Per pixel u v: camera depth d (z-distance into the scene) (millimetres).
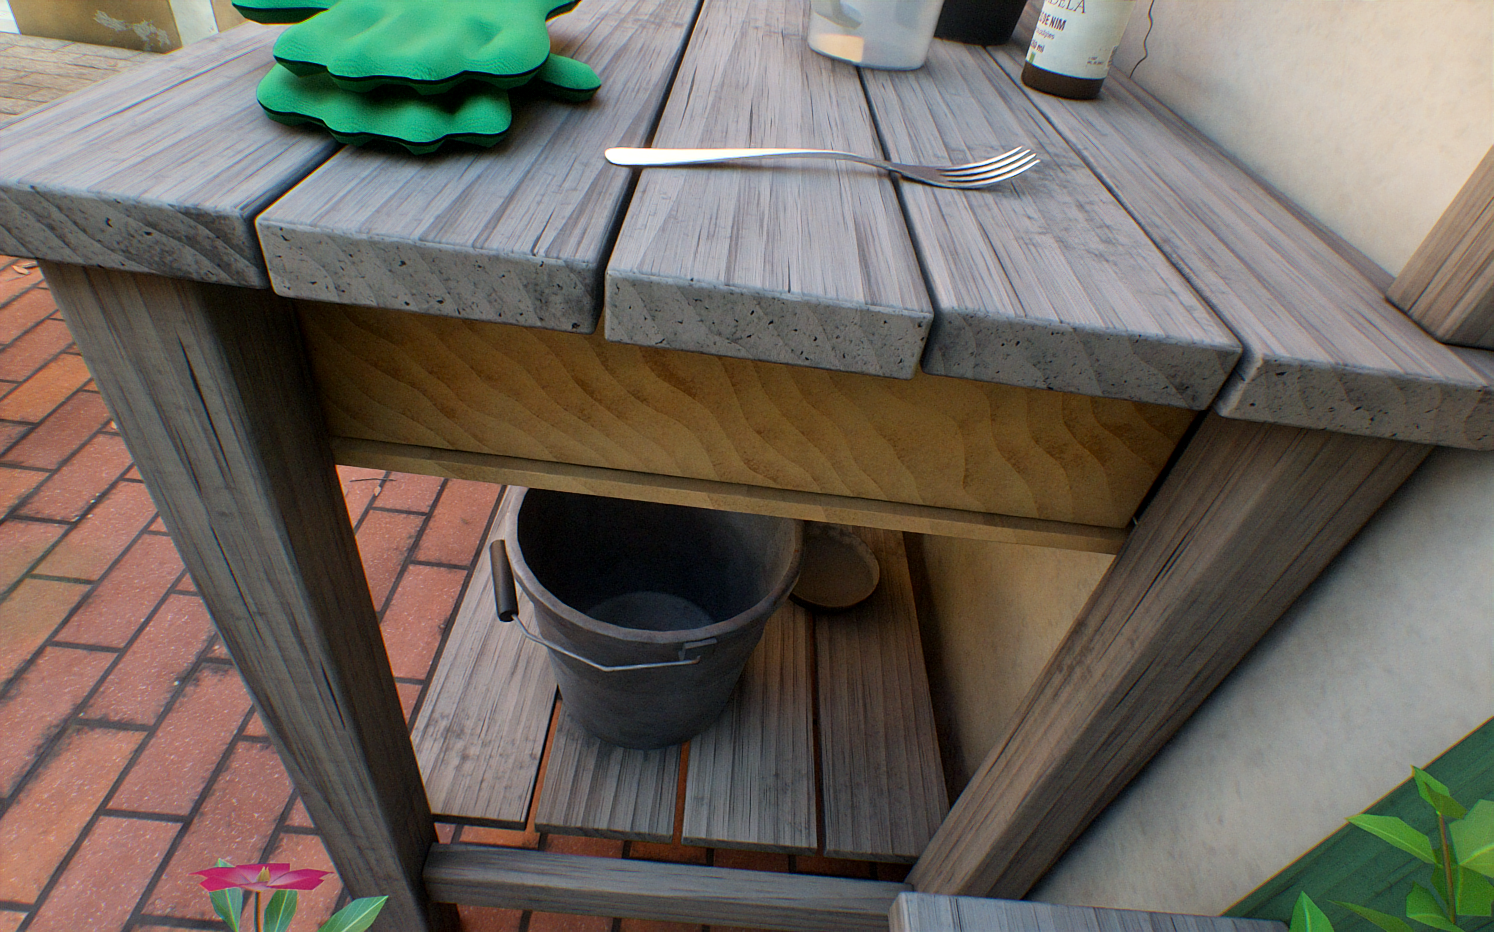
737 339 278
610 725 741
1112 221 364
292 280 271
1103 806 534
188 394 327
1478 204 296
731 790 755
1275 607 395
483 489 1359
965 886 625
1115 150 457
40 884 821
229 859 865
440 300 275
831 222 318
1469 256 298
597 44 483
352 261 266
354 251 264
